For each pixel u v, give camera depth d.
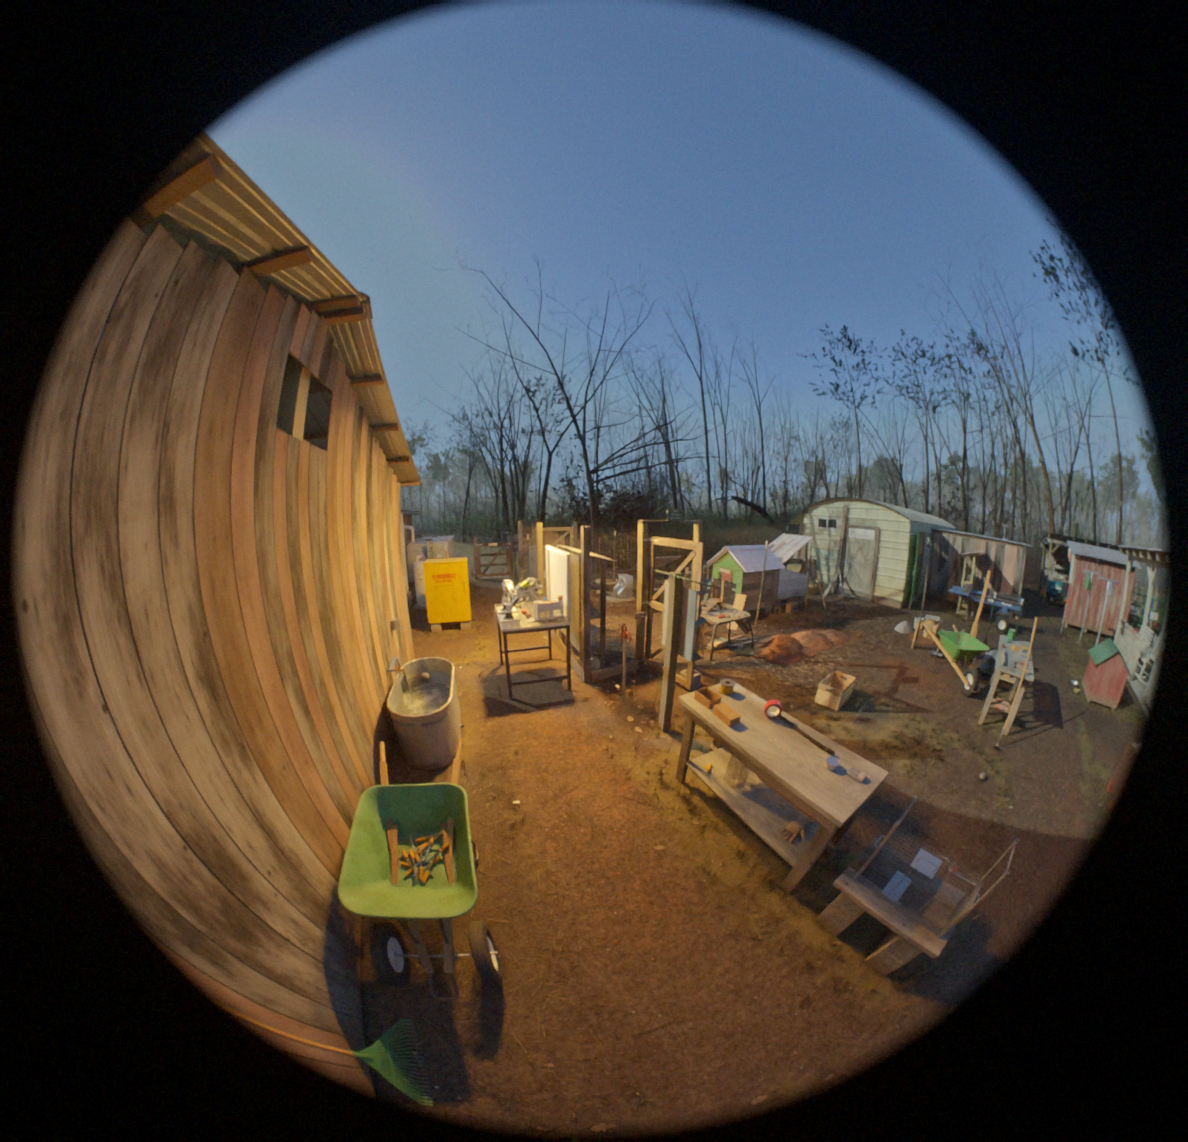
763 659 4.461
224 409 0.625
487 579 10.732
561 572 4.027
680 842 1.669
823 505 8.452
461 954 0.705
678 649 2.911
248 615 0.867
